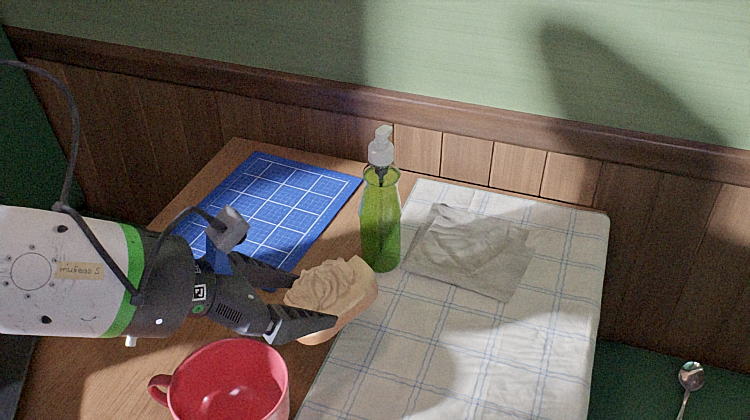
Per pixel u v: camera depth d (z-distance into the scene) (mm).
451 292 942
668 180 1043
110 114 1380
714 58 915
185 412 745
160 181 1451
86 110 1394
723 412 1114
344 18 1068
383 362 845
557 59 990
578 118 1036
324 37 1101
